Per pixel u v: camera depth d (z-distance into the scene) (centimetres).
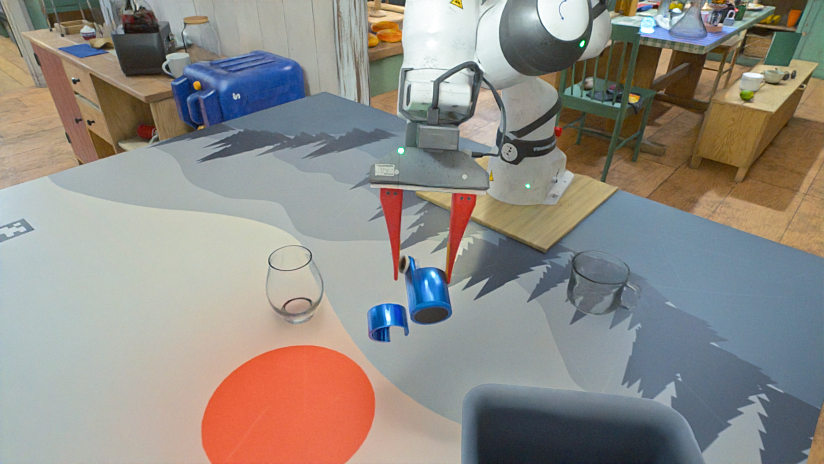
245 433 62.0
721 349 73.7
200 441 61.1
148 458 59.2
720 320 78.8
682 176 304.7
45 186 115.0
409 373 69.9
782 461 59.0
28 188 114.2
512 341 75.0
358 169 122.5
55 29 274.9
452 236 60.1
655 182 298.2
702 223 102.4
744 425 63.1
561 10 50.2
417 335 76.0
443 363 71.4
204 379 68.9
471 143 135.7
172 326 77.5
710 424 63.2
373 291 84.5
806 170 311.8
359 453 59.8
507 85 62.5
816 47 464.8
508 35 52.2
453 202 60.0
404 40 58.7
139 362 71.4
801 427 62.9
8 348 73.6
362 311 80.4
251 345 74.2
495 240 97.2
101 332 76.4
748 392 67.3
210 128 144.2
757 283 86.4
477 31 59.3
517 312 80.2
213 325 77.7
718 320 78.8
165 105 190.4
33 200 109.7
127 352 73.0
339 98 166.1
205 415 64.1
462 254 93.3
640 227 101.1
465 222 59.9
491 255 93.1
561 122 378.1
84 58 225.3
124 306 81.2
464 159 58.6
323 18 174.7
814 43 464.7
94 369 70.4
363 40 169.5
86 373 69.8
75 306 81.2
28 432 62.0
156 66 201.1
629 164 318.4
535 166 102.6
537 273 88.6
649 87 316.4
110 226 101.0
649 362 71.6
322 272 88.7
